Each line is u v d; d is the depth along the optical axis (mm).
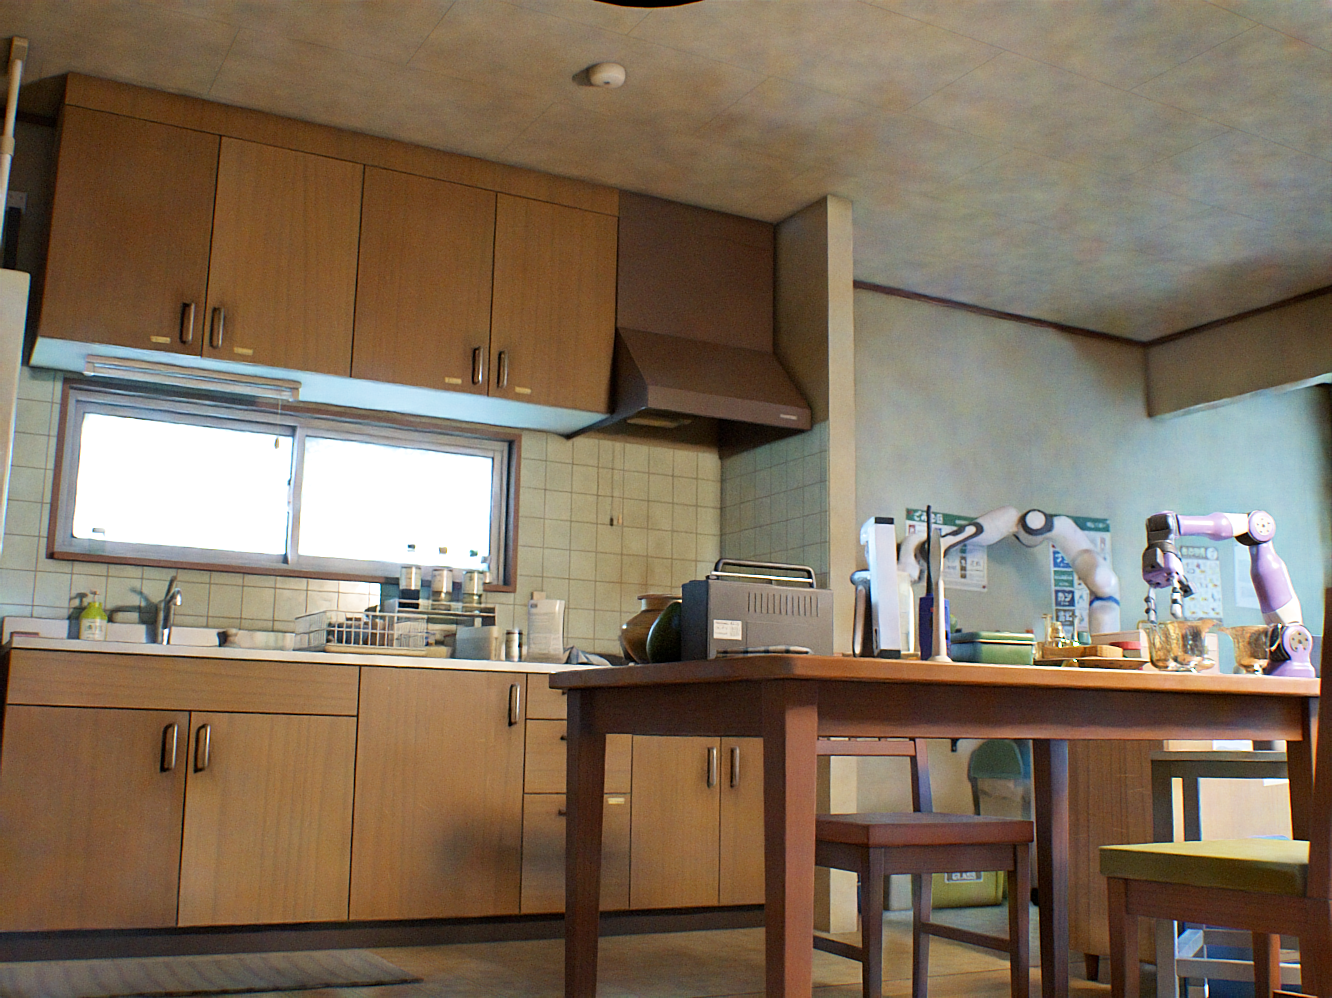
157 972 3236
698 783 4245
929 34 3577
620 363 4505
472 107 4054
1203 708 2214
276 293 4031
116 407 4205
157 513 4228
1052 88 3857
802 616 2255
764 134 4206
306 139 4146
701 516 5033
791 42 3639
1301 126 4041
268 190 4065
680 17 3522
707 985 3299
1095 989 3275
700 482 5053
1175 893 2007
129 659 3514
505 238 4416
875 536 1958
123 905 3414
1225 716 2237
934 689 1956
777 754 1815
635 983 3310
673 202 4745
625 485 4903
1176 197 4606
